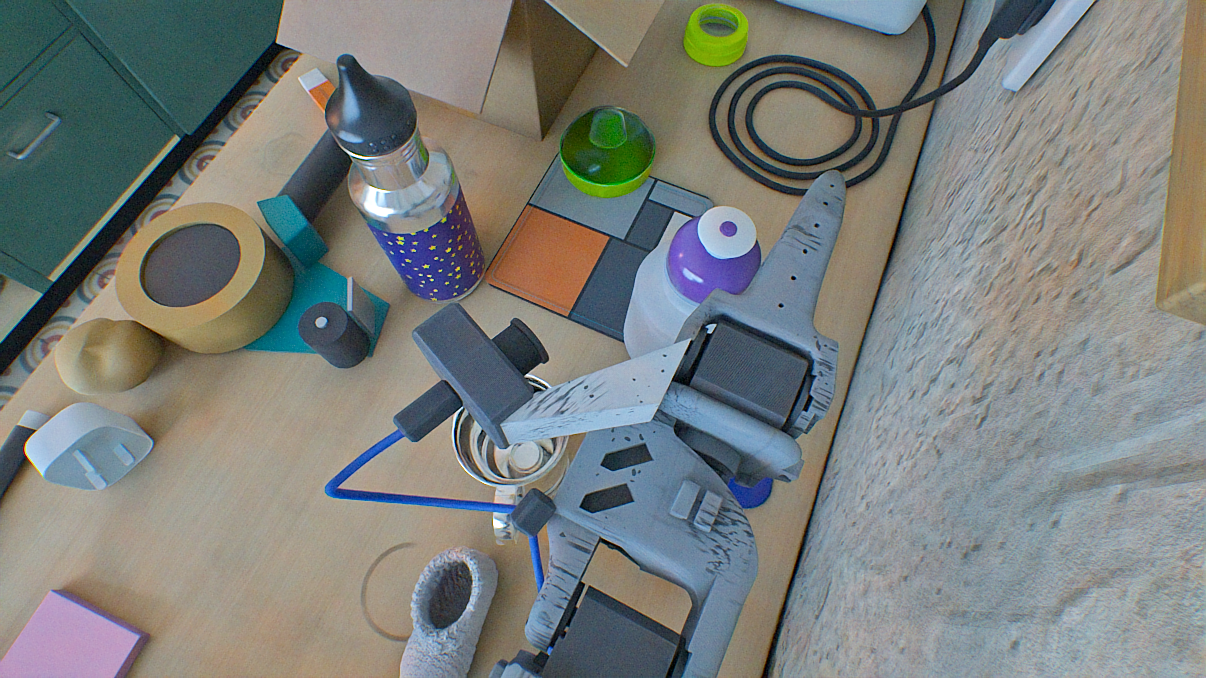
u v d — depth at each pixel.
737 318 0.184
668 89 0.591
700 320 0.182
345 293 0.506
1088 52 0.305
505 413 0.159
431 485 0.447
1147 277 0.196
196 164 1.680
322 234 0.532
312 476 0.451
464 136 0.572
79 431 0.404
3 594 0.422
